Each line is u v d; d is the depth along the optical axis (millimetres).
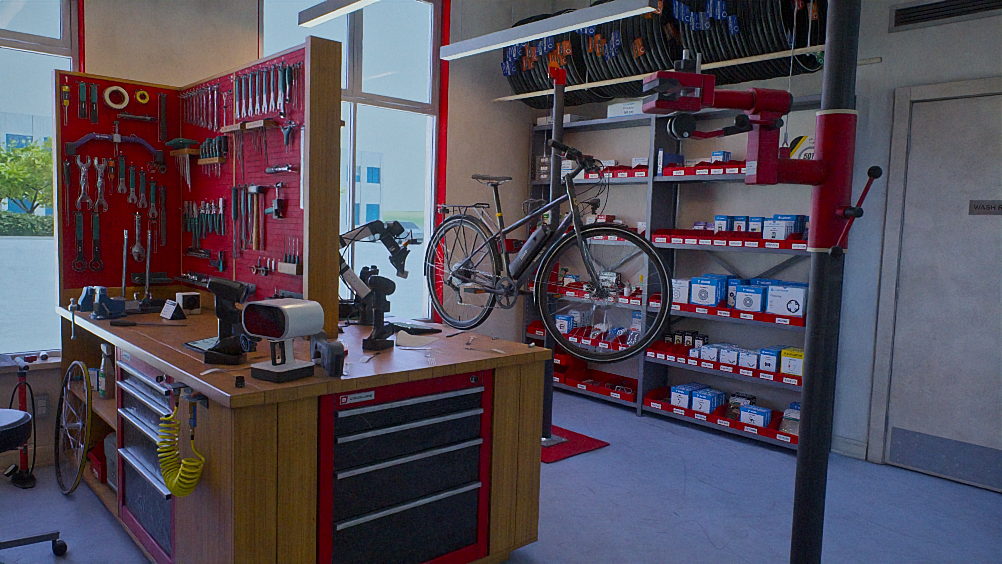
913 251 4033
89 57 3721
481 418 2609
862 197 1431
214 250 3597
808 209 4470
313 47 2732
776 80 4598
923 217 3990
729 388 4919
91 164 3627
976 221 3801
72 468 3697
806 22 4282
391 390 2319
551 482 3718
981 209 3779
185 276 3789
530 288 5869
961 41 3824
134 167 3764
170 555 2454
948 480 3946
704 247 4644
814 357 1516
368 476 2295
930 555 3008
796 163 1462
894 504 3567
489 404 2626
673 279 4873
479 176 4071
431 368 2397
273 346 2132
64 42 3727
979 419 3819
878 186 4159
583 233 3579
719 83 4388
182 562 2330
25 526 3005
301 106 2846
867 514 3428
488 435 2636
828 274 1494
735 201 4840
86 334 3739
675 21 4875
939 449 3965
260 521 2041
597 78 4774
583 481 3748
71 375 3707
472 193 5591
